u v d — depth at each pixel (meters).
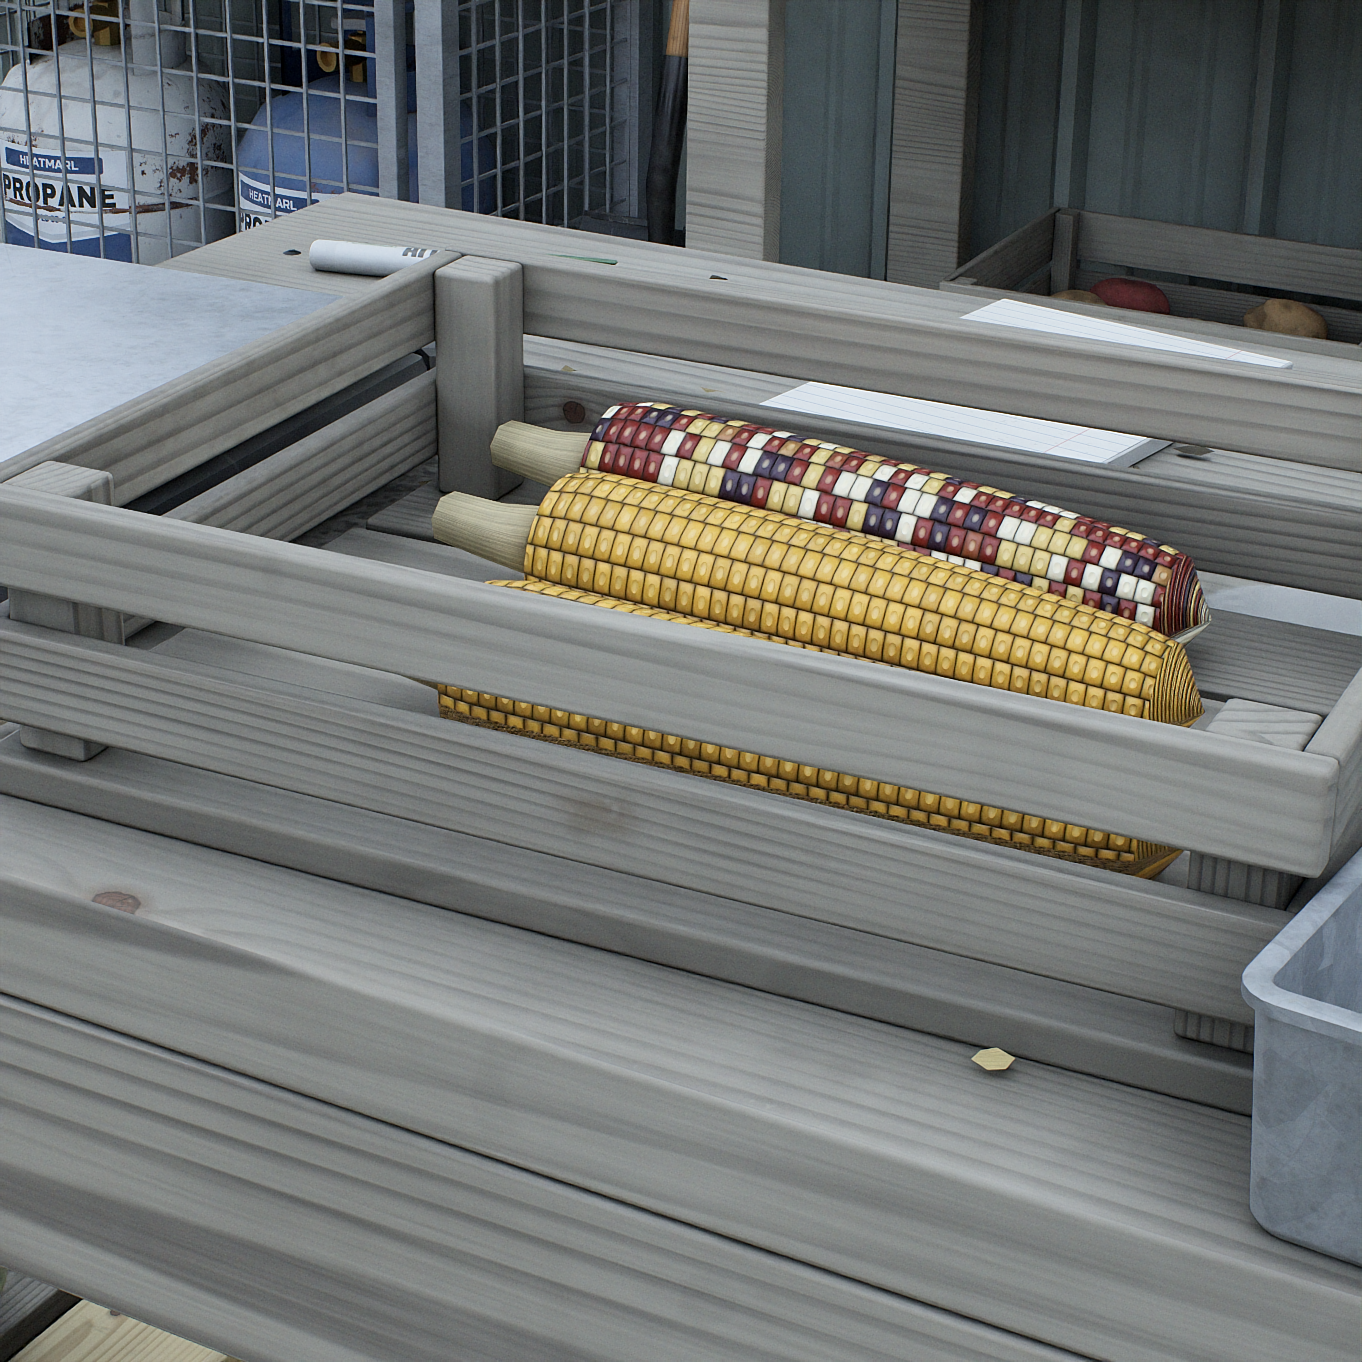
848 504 0.856
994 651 0.776
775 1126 0.646
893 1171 0.634
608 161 3.514
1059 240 3.208
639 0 3.474
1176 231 3.165
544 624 0.677
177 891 0.734
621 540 0.823
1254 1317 0.600
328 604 0.704
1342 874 0.623
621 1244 0.680
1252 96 3.211
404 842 0.734
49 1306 1.759
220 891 0.735
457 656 0.692
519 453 0.921
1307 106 3.194
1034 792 0.635
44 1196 0.779
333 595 0.702
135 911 0.726
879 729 0.647
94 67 3.584
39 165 3.572
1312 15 3.155
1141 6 3.244
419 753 0.708
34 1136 0.772
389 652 0.701
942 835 0.657
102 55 3.602
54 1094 0.762
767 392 1.097
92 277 1.026
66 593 0.740
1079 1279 0.619
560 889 0.713
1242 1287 0.599
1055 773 0.631
